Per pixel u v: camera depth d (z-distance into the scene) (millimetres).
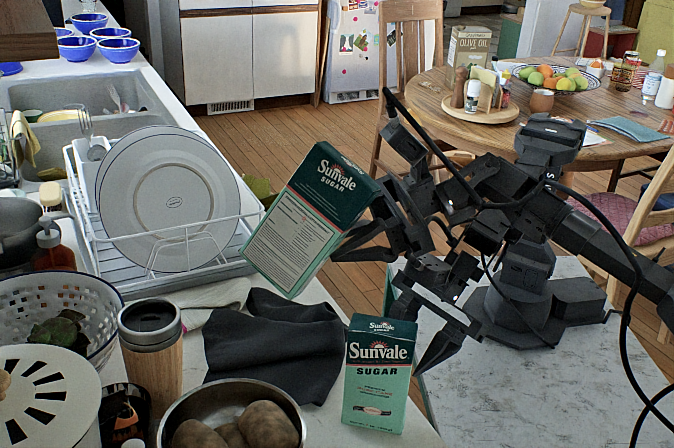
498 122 2458
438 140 3115
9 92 2092
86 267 1221
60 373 731
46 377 724
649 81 2837
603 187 3825
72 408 675
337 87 4694
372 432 943
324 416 964
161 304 903
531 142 1081
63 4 3119
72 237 1349
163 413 918
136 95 2274
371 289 2817
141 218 1188
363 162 3945
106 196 1179
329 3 4451
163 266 1214
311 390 996
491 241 897
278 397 904
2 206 1295
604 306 1431
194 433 831
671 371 2466
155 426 931
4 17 479
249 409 868
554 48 5279
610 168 2452
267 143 4113
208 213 1238
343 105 4789
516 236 955
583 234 726
